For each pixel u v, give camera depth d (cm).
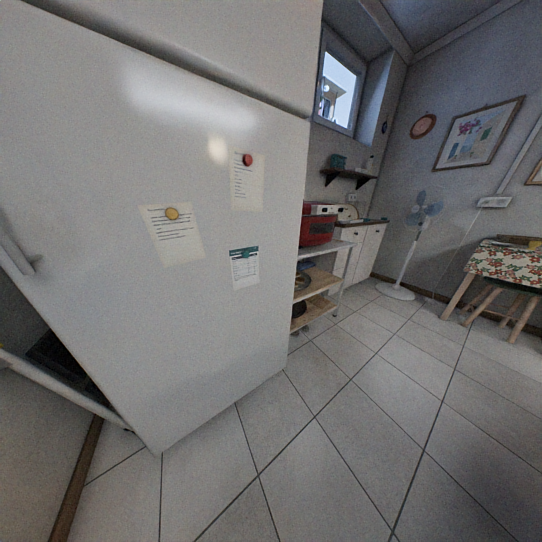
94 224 27.9
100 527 47.9
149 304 37.8
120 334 36.6
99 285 31.3
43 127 21.8
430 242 163.0
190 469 58.6
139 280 34.8
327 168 141.5
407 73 152.5
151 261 34.8
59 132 22.6
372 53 141.3
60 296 28.8
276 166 42.9
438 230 156.2
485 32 114.8
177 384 51.4
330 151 136.3
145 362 42.6
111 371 38.5
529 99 106.5
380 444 65.3
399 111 162.8
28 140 21.5
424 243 167.2
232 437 66.8
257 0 29.0
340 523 48.9
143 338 39.9
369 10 108.7
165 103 27.3
